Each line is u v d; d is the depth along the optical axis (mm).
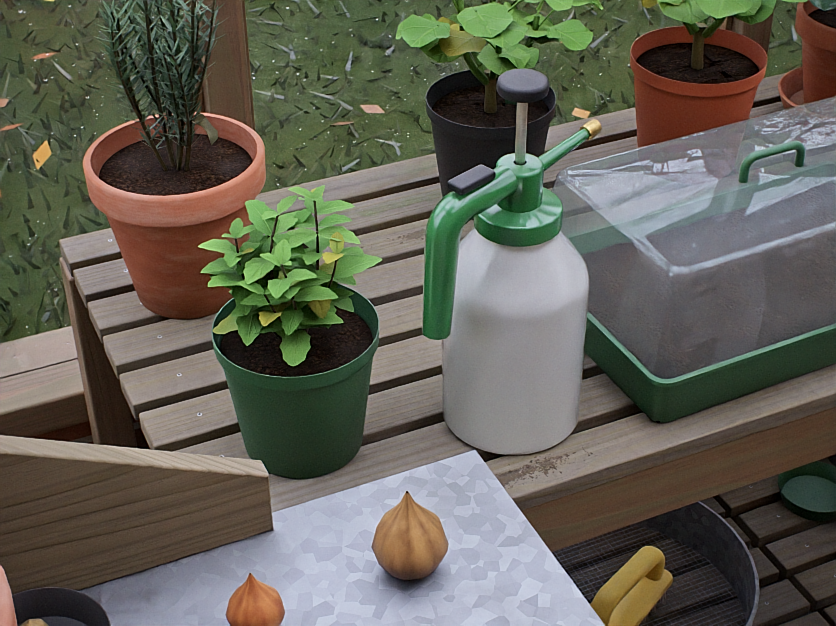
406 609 910
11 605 671
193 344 1275
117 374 1258
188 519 930
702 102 1427
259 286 1034
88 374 1461
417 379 1246
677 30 1524
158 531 925
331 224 1080
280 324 1067
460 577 932
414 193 1487
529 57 1321
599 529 1179
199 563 944
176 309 1295
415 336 1299
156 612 909
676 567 1770
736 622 1701
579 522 1163
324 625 899
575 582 1755
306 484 1123
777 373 1207
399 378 1236
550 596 918
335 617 904
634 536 1820
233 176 1255
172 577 933
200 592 923
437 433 1173
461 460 1026
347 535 964
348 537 963
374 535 927
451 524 972
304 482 1125
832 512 1823
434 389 1220
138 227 1228
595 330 1215
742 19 1374
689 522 1782
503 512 982
